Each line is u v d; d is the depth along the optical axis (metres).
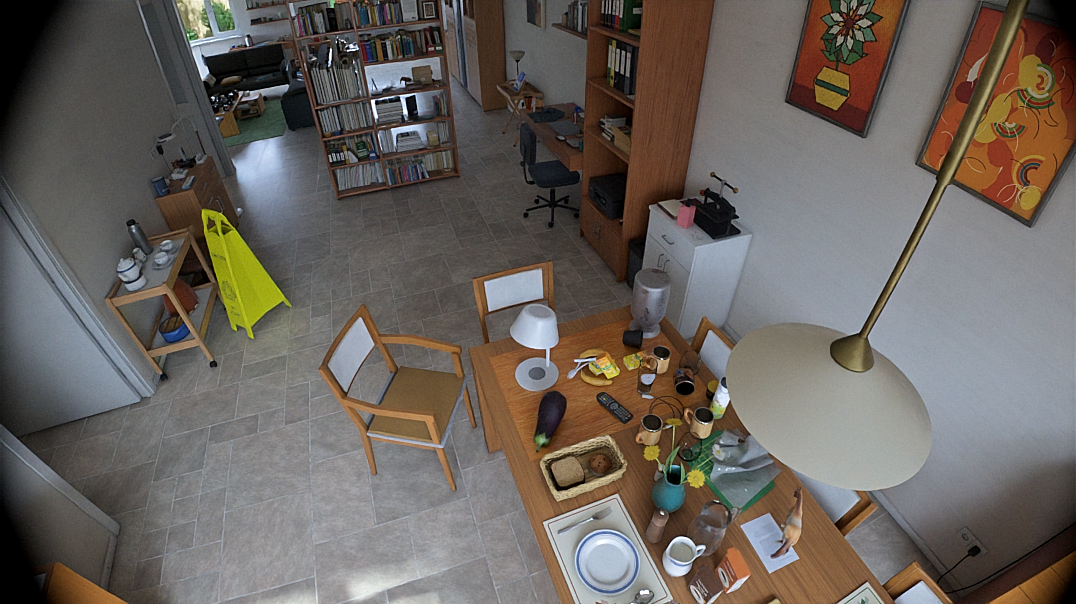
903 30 1.641
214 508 2.274
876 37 1.732
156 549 2.071
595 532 1.483
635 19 2.896
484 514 2.320
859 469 0.692
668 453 1.736
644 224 3.504
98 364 2.514
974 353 1.698
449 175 5.223
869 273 2.124
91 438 2.553
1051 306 1.378
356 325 2.175
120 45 3.091
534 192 4.977
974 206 1.577
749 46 2.458
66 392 2.509
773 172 2.563
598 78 3.405
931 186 1.726
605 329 2.254
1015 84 1.296
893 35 1.660
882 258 2.036
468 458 2.569
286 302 3.521
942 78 1.558
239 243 3.002
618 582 1.365
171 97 3.976
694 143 3.176
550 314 1.812
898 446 0.706
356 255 4.095
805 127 2.266
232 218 4.354
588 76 3.379
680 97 2.936
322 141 4.464
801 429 0.736
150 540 2.104
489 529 2.259
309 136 6.500
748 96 2.580
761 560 1.417
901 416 0.730
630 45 2.913
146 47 3.551
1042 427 1.468
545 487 1.635
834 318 2.396
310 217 4.641
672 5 2.530
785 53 2.244
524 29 5.706
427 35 4.241
